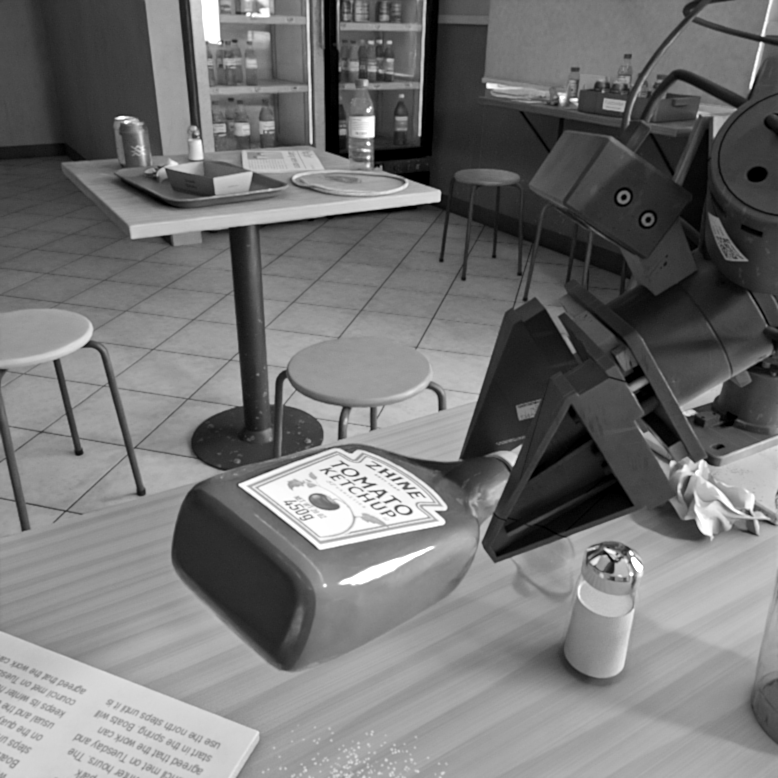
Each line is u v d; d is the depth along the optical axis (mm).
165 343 2663
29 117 5768
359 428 2147
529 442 321
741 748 396
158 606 480
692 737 401
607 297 3212
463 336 2783
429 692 424
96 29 4157
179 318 2882
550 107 3154
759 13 2642
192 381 2394
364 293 3189
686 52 2923
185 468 1939
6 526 1706
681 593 502
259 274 1849
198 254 3645
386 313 2980
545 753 390
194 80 3577
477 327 2867
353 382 1426
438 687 427
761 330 323
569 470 332
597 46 3290
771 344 330
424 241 3947
